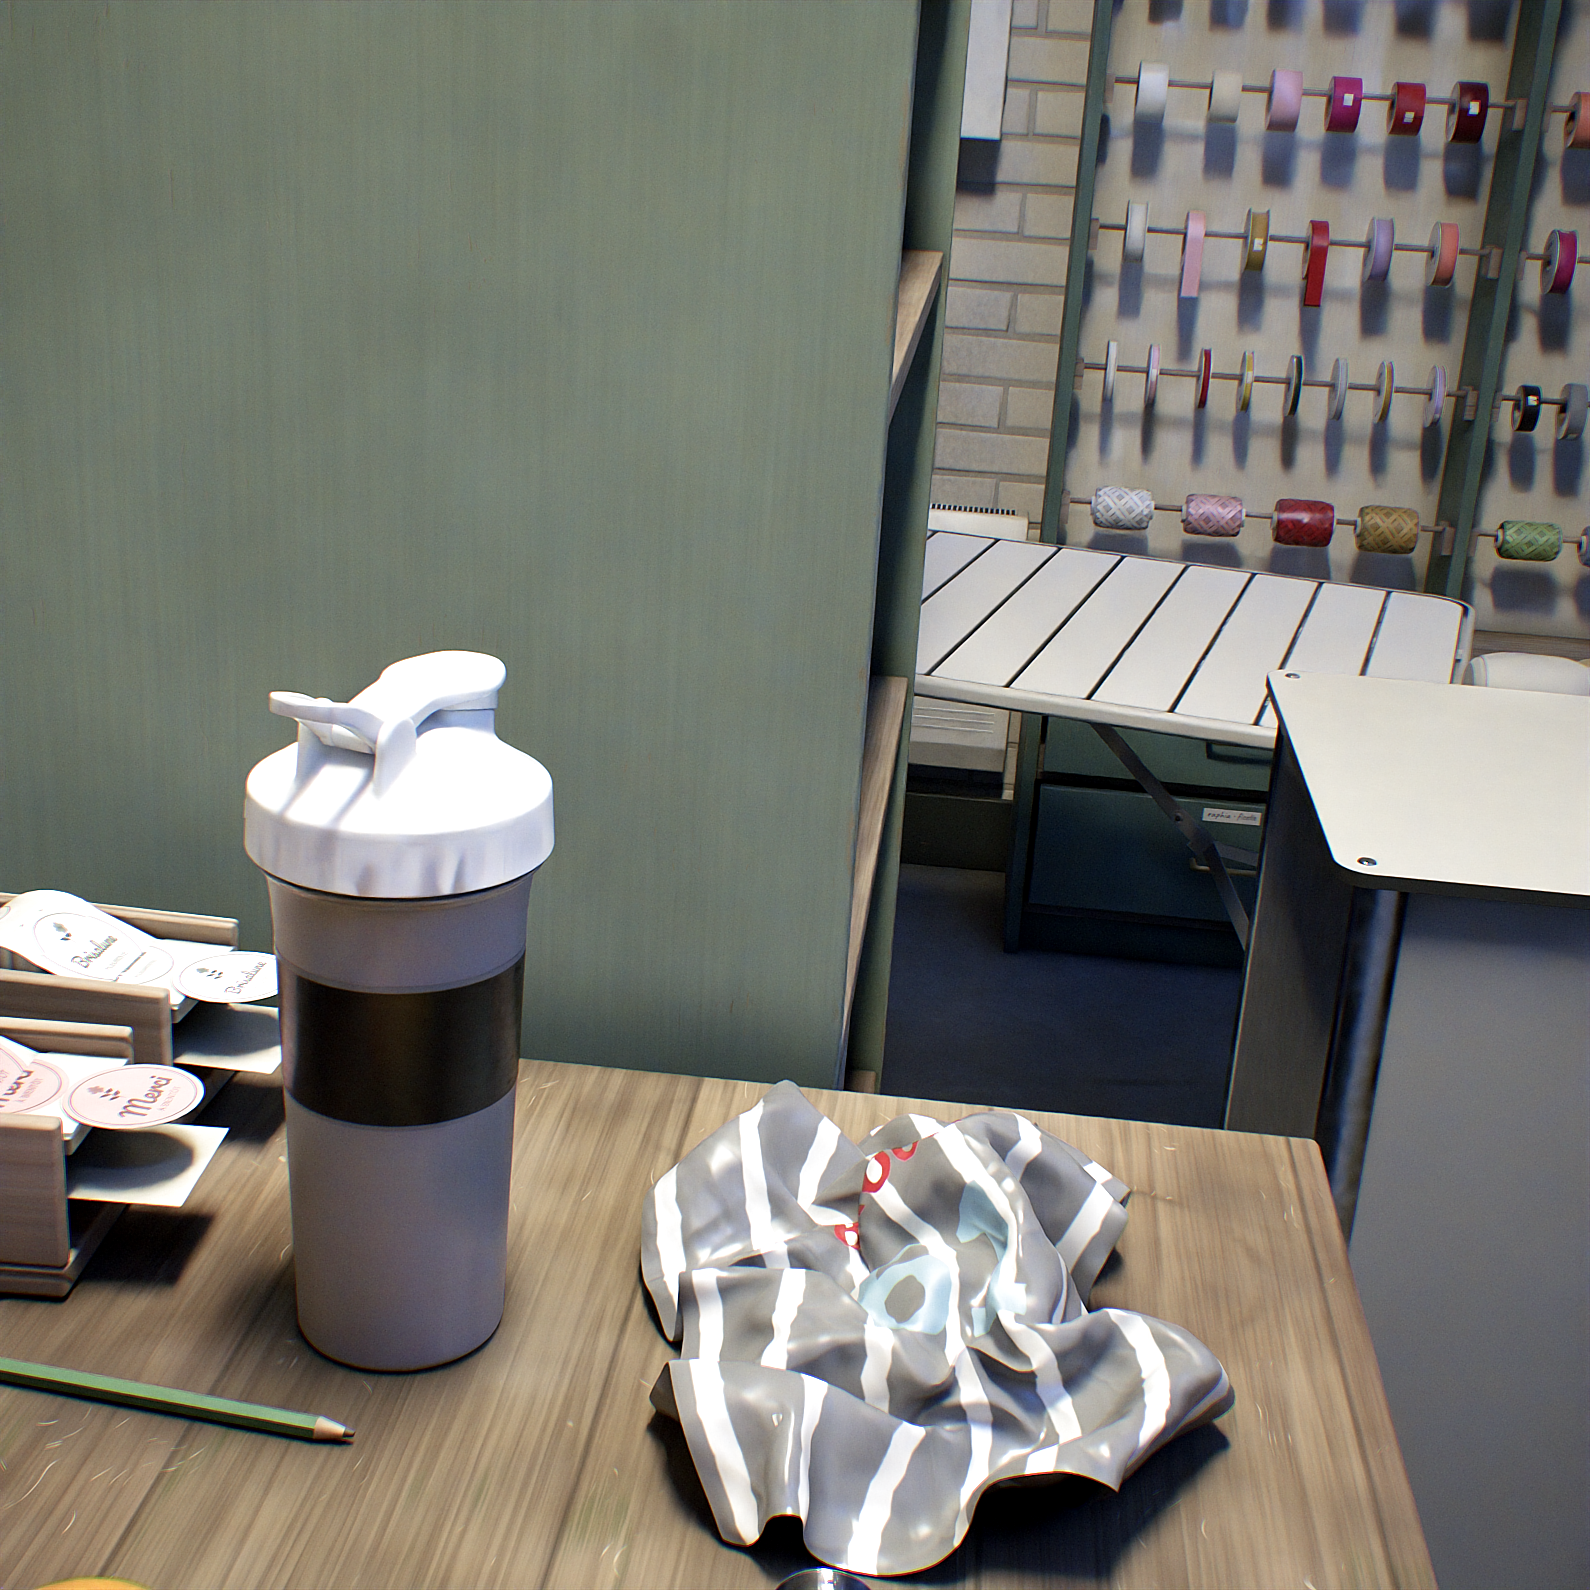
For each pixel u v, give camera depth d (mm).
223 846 957
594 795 931
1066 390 3196
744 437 873
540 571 900
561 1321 753
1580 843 1366
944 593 2437
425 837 640
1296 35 3154
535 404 877
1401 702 1645
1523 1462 1430
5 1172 728
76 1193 745
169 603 922
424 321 871
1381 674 2226
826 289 850
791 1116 816
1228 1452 706
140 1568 622
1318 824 1379
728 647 903
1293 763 1511
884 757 1553
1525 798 1445
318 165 854
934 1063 2958
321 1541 638
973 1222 742
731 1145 792
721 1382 660
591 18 825
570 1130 882
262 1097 892
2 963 837
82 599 925
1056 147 3271
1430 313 3264
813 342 858
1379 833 1360
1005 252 3329
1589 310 3240
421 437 887
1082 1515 671
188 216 866
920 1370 686
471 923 664
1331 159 3206
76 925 870
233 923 887
